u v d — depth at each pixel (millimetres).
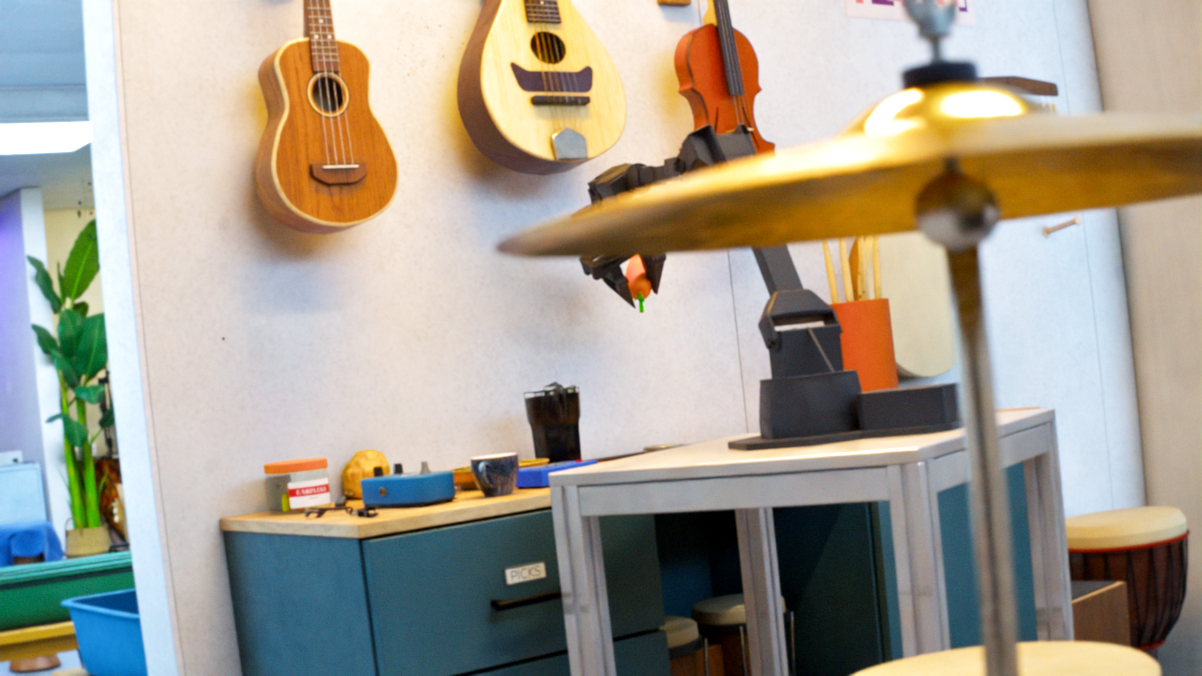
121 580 4628
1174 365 3656
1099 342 3667
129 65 2280
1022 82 3356
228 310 2353
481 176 2648
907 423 1933
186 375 2303
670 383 2858
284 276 2415
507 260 2667
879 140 584
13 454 10105
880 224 892
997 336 3430
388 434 2504
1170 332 3659
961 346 706
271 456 2377
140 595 2336
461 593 2065
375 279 2511
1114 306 3717
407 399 2530
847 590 2605
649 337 2837
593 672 1956
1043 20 3641
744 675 2555
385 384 2508
